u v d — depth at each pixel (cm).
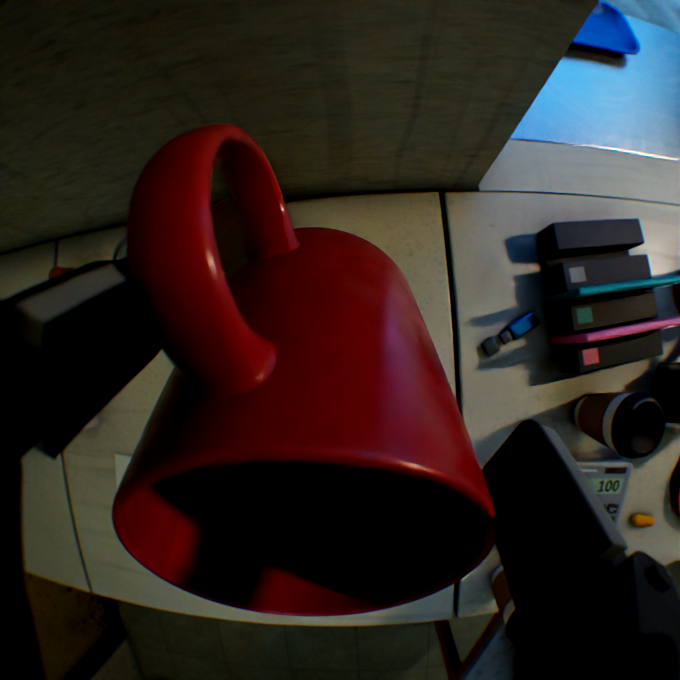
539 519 6.0
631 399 28.8
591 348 34.9
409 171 36.1
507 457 7.8
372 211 40.8
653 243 38.7
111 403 41.7
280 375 6.0
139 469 5.2
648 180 39.0
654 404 27.8
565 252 36.9
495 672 51.7
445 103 24.4
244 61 19.1
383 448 5.0
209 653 127.6
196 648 128.0
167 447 5.2
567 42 16.4
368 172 36.2
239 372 5.6
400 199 40.7
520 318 39.4
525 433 7.6
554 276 37.4
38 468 42.0
